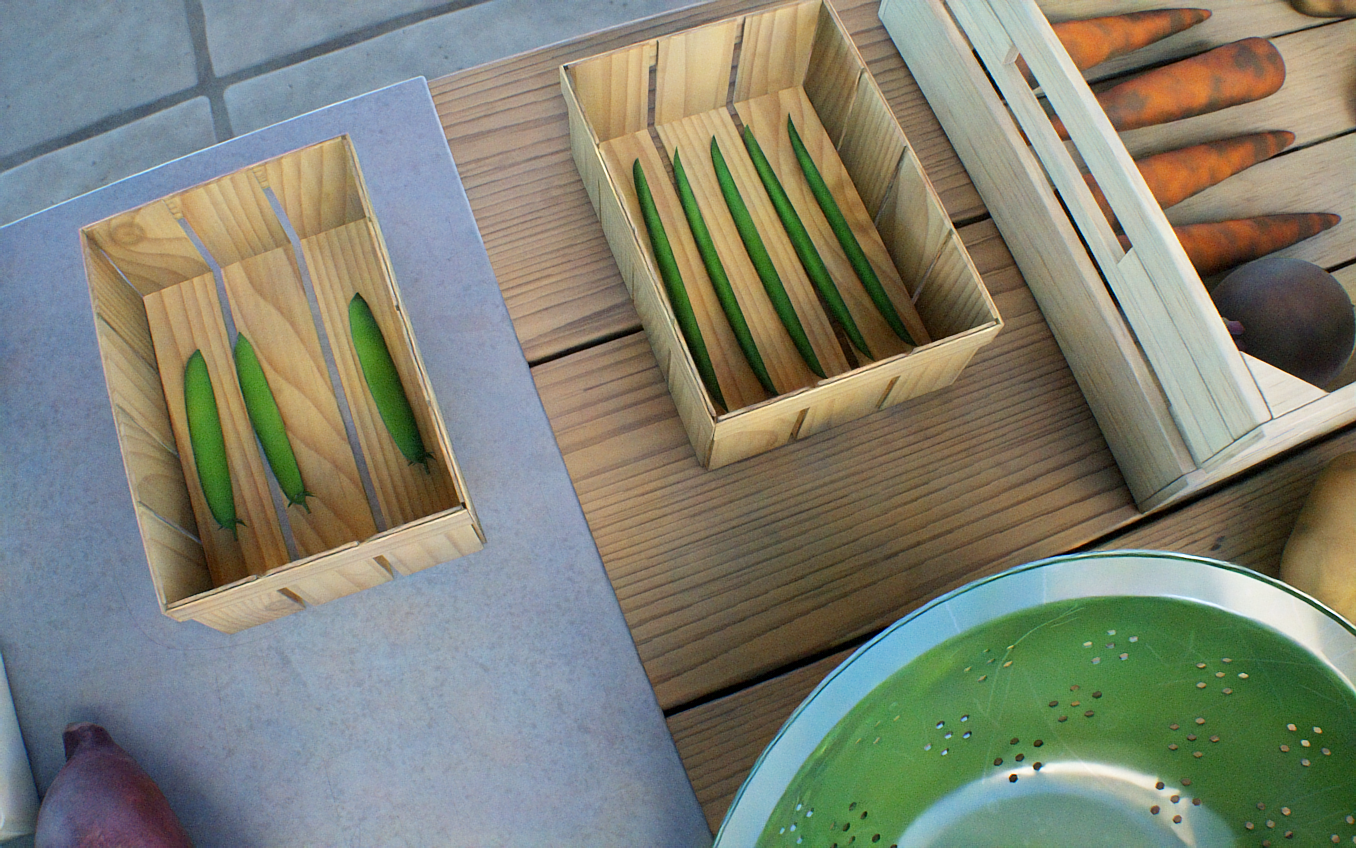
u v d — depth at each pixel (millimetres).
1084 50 550
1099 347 490
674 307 518
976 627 382
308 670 468
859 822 423
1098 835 442
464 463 500
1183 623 400
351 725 462
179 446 495
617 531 495
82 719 455
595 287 531
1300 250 546
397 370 511
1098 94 549
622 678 474
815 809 401
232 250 514
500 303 525
